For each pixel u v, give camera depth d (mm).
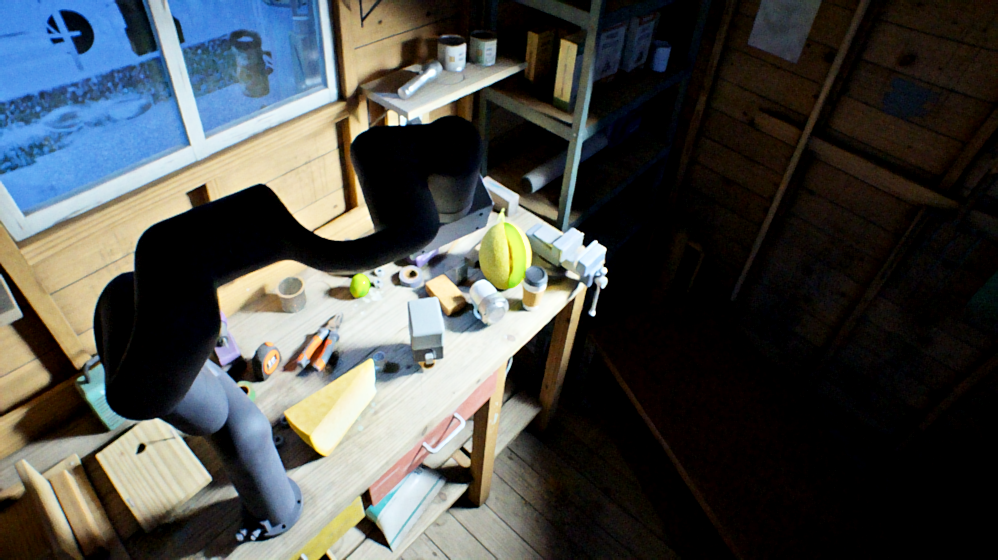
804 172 1987
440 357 1262
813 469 1671
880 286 1928
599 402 2154
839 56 1633
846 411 2310
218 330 530
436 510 1793
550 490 2061
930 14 1508
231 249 540
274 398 1216
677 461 1676
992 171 1494
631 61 1818
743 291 2379
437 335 1211
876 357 2102
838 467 1680
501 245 1415
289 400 1216
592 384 2212
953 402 1920
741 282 2298
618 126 2115
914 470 2151
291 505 1021
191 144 1124
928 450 2113
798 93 1870
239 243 539
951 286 1791
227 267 546
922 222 1732
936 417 1989
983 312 1674
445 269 1549
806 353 2332
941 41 1518
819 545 1495
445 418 1299
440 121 602
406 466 1257
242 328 1347
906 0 1530
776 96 1931
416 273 1512
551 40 1700
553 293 1514
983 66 1482
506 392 2143
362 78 1426
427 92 1366
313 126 1326
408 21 1448
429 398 1251
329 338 1319
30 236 950
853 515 1565
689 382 1889
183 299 491
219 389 765
